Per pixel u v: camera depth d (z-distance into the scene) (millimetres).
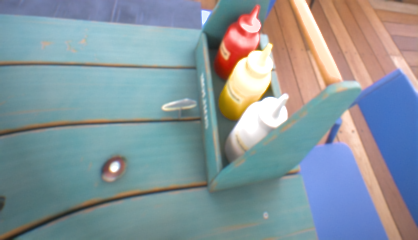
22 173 368
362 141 1449
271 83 512
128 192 382
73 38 504
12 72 436
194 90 519
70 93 440
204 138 455
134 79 493
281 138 309
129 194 383
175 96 498
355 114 1556
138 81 493
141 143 428
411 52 2172
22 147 383
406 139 632
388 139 659
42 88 432
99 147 405
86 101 440
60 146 392
